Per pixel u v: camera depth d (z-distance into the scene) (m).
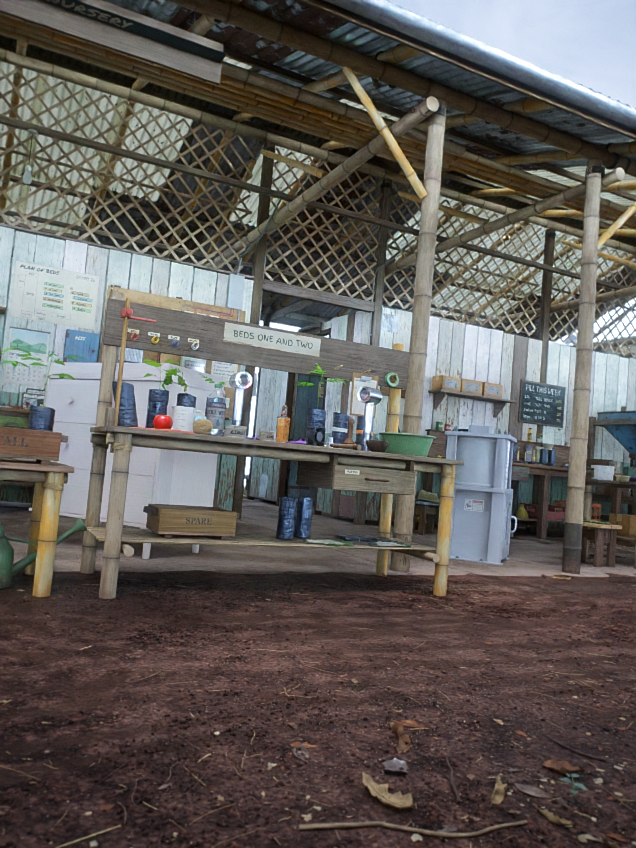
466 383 7.133
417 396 3.834
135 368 3.556
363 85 4.820
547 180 4.837
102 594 2.464
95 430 2.762
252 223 8.042
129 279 5.835
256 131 6.331
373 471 2.971
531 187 4.952
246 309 6.284
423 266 3.888
